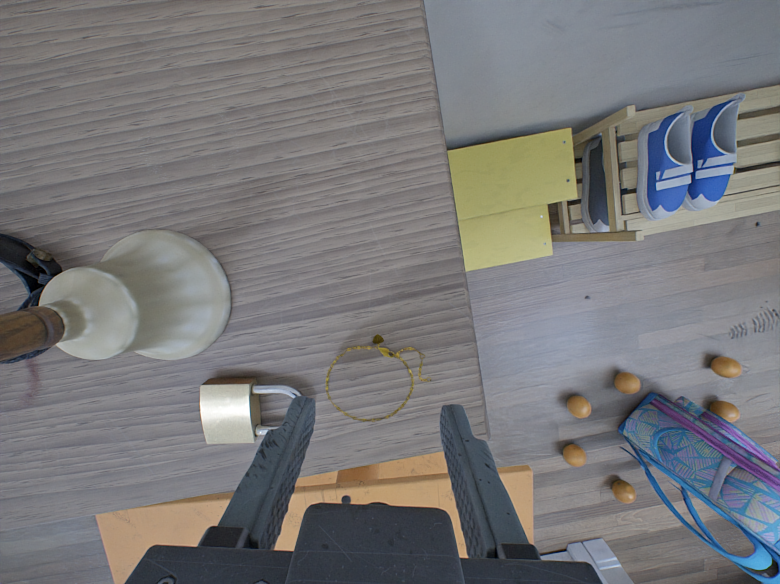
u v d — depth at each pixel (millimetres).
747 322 1025
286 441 125
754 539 716
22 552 1101
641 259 984
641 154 650
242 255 188
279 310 194
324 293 192
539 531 1131
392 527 60
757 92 646
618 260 983
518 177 687
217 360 198
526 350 1023
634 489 1056
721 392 1062
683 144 606
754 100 648
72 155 177
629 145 657
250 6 167
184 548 73
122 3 166
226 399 186
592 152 810
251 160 180
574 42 368
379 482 372
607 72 473
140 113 175
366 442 209
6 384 197
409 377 202
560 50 380
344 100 176
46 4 165
